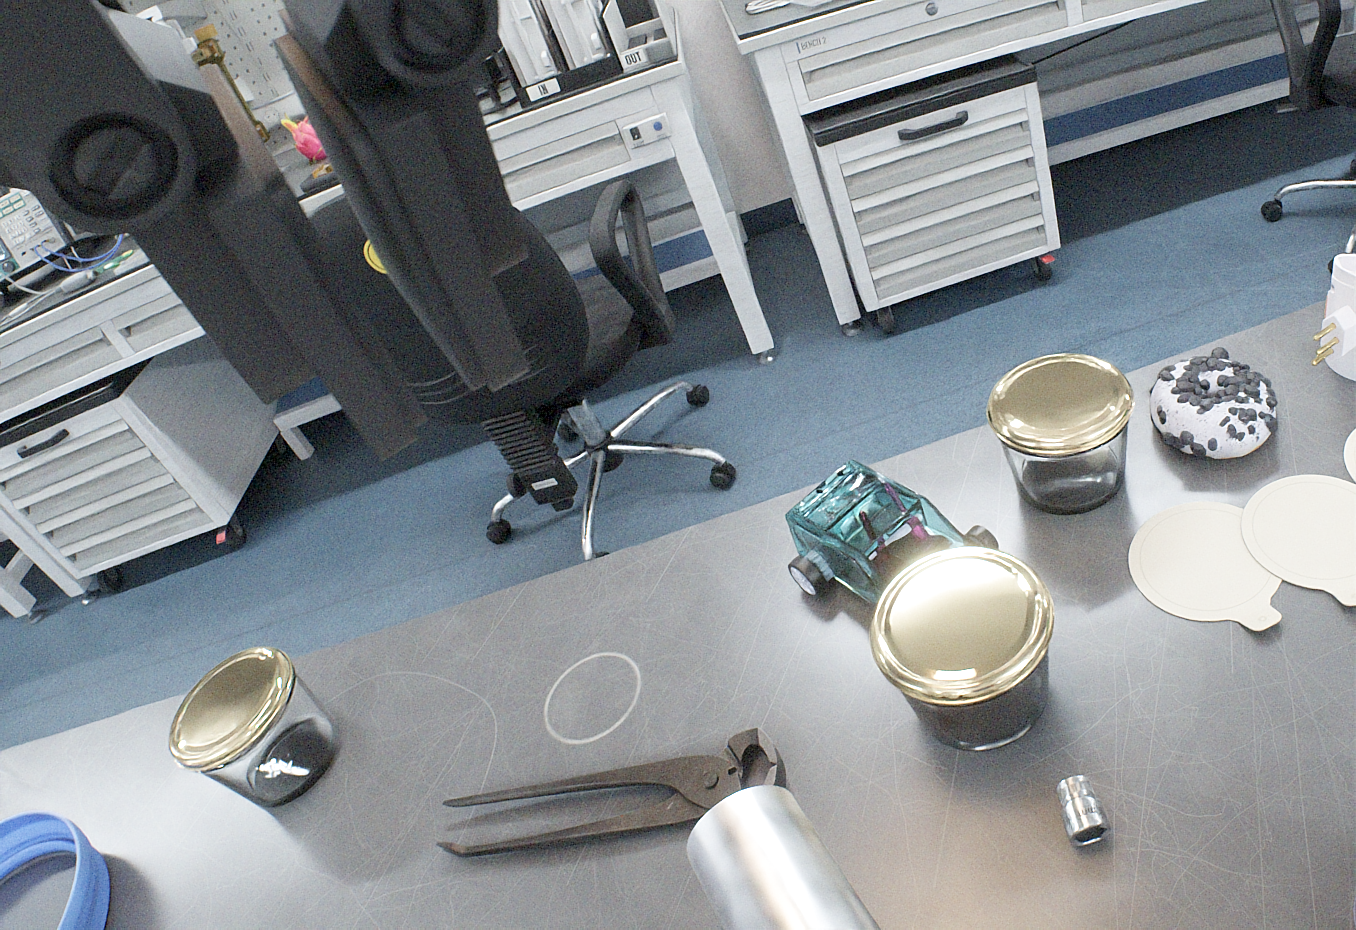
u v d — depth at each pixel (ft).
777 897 0.639
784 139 6.449
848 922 0.625
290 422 7.876
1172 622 1.357
